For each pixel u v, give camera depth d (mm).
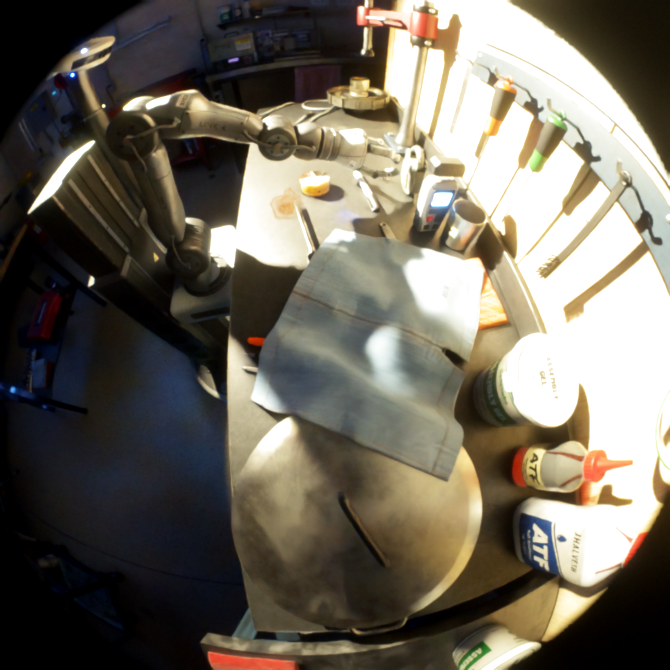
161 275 567
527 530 209
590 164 151
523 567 211
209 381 993
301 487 232
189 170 2041
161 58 1155
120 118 206
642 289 134
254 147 587
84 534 851
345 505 198
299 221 456
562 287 266
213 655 152
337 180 505
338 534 210
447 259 397
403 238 433
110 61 906
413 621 351
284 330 358
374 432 246
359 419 251
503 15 106
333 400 267
